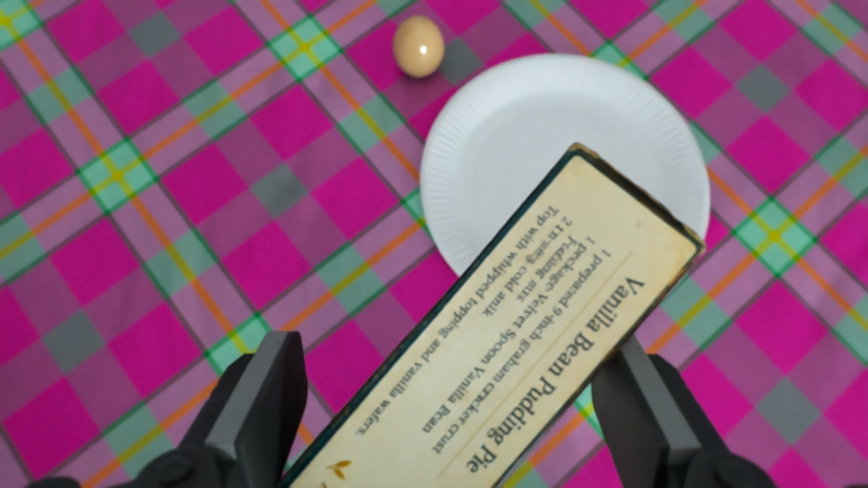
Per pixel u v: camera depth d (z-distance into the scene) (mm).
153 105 438
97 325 391
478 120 434
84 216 413
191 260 405
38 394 378
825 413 380
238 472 90
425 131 434
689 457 86
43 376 381
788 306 400
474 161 427
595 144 432
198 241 408
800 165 430
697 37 460
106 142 429
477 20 462
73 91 441
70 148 427
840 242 413
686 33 461
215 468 82
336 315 395
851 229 416
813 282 405
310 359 386
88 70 446
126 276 401
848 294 403
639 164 428
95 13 460
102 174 422
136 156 426
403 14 463
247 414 94
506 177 424
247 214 414
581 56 438
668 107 426
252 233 411
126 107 437
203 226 412
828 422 379
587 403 380
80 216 413
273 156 427
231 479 87
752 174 428
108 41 453
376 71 448
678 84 448
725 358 390
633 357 107
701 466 80
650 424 90
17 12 460
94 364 384
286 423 112
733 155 432
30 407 376
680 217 408
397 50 411
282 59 450
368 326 393
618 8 467
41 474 365
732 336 394
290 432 114
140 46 452
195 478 80
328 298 398
